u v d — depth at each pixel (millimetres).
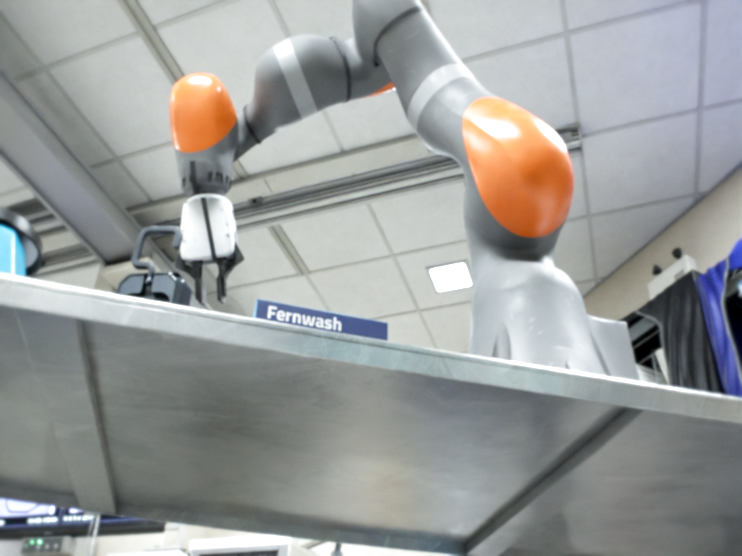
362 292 4611
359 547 5760
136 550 5636
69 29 3073
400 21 1205
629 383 792
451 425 880
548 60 3125
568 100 3299
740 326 2698
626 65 3123
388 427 890
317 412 863
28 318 679
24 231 805
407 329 4949
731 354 2439
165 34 3086
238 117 1407
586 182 3722
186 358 768
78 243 4300
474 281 1083
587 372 864
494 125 1062
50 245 4218
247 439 936
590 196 3812
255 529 1206
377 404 840
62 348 724
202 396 840
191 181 1266
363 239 4178
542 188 1016
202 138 1272
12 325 728
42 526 3333
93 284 4649
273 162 3700
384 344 739
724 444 907
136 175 3807
